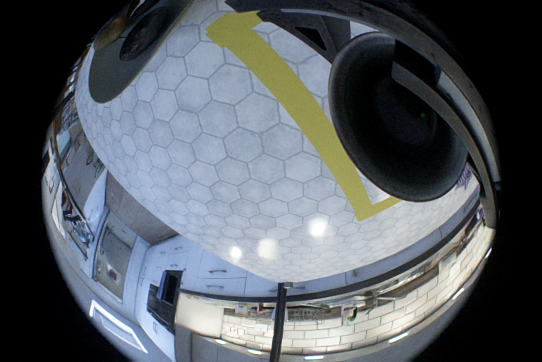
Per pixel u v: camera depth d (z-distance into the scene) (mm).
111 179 1652
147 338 889
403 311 556
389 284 756
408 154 101
